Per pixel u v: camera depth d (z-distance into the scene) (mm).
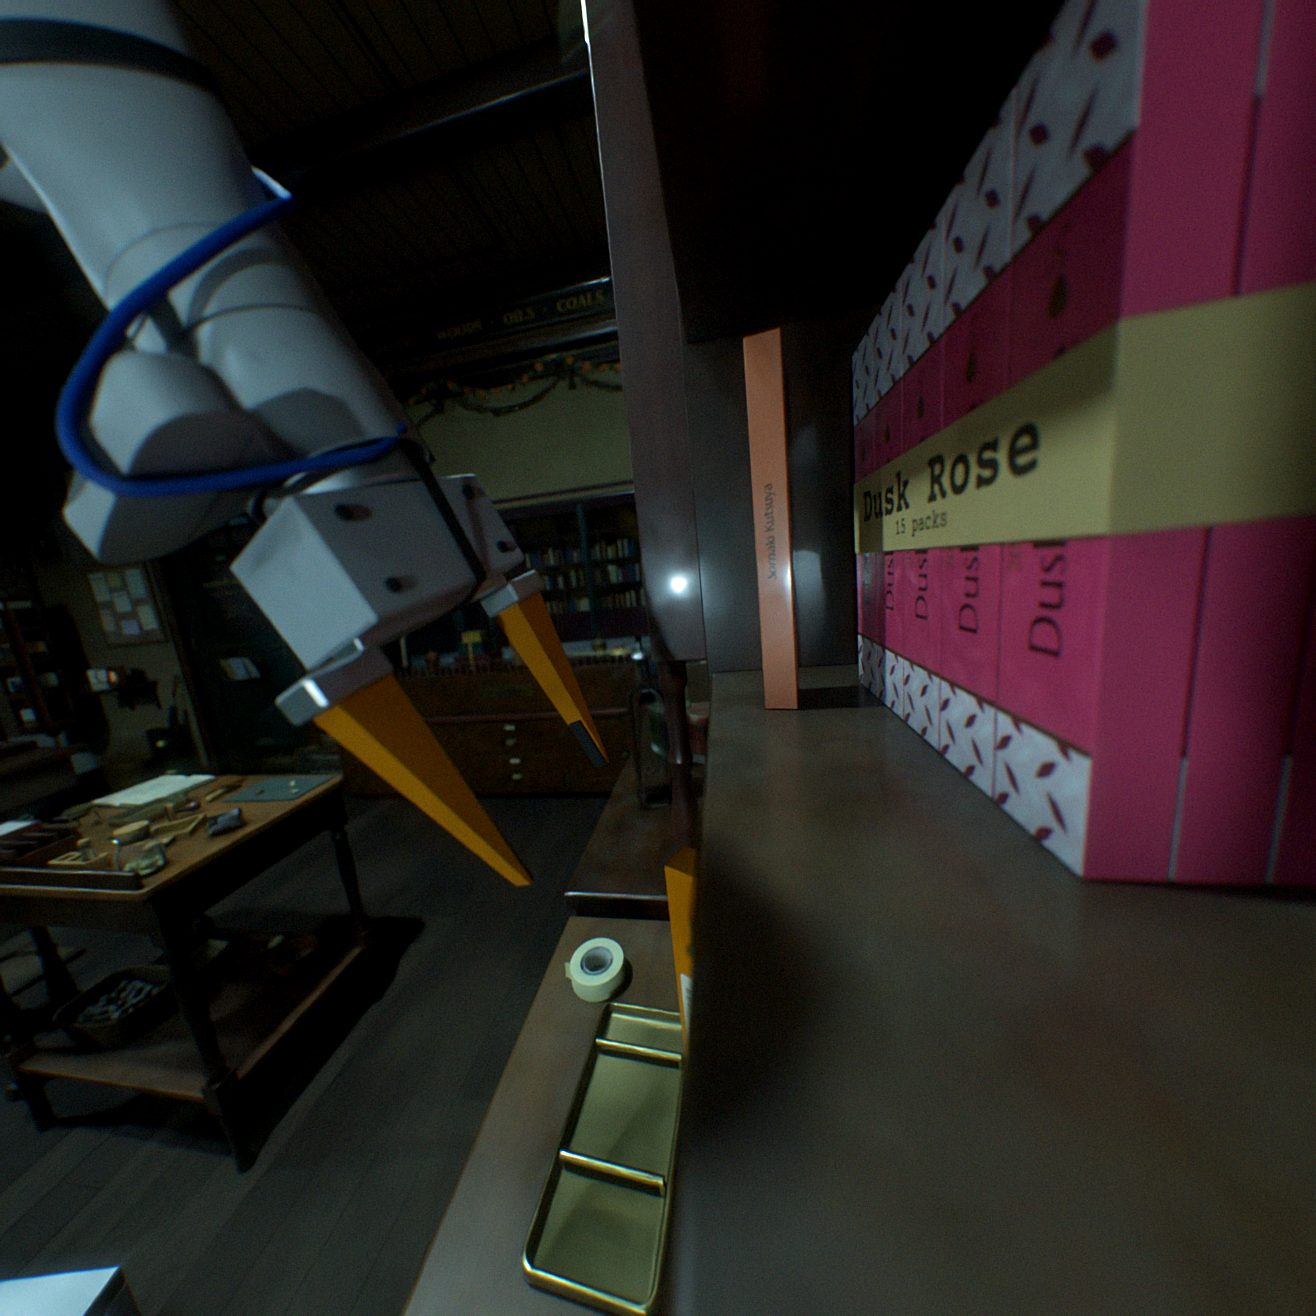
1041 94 123
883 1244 66
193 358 148
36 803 3422
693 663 1203
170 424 112
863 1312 60
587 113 1500
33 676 3239
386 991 1444
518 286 2438
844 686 336
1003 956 108
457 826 178
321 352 160
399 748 162
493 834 184
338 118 1534
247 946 1416
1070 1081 83
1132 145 98
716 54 165
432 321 2584
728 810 185
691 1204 72
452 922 1714
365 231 2029
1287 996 93
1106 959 105
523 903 1775
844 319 354
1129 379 105
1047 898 124
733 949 118
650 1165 301
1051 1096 81
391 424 174
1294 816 115
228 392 122
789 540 278
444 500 190
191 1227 932
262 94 1450
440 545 185
